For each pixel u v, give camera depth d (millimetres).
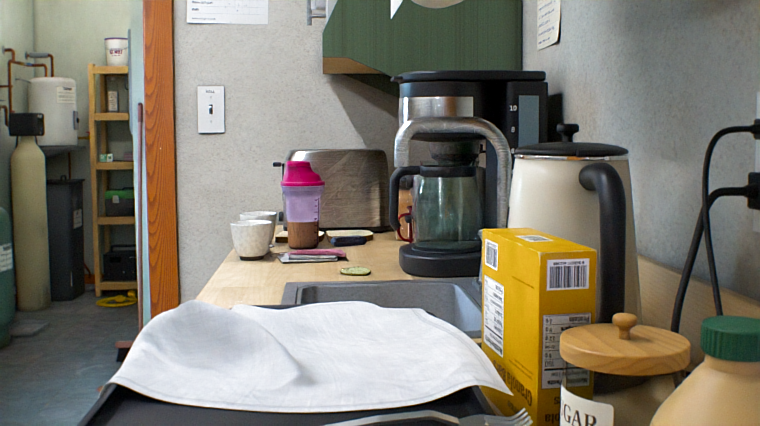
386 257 1568
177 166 2081
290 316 768
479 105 1344
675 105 920
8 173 5441
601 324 599
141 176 4157
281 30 2075
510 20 1621
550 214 766
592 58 1206
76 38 5970
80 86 6006
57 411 3390
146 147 2052
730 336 412
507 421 478
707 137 842
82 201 5879
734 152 785
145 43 2027
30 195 5235
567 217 759
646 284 964
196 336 641
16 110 5590
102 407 521
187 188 2089
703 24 845
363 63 1600
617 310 693
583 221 757
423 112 1340
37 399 3538
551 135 1432
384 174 1927
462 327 1211
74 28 5962
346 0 1585
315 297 1273
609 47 1132
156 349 661
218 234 2108
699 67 857
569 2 1313
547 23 1440
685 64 891
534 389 609
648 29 993
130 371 587
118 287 5806
